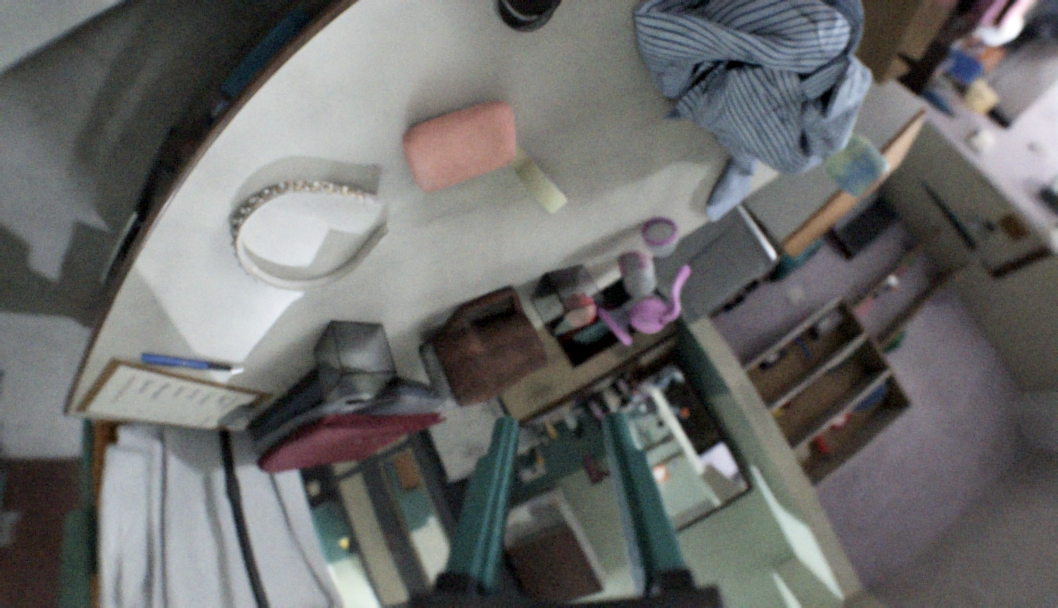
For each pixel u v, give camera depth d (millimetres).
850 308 1599
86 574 435
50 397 803
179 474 448
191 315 262
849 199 1072
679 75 250
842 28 170
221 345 317
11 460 829
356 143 229
